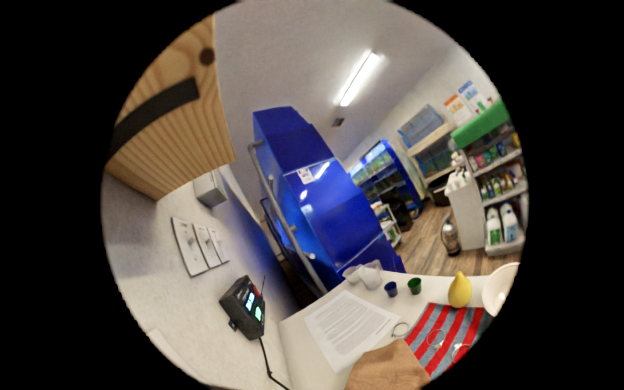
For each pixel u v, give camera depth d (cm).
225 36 32.3
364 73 128.5
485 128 33.1
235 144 166.5
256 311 23.5
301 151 77.8
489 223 47.1
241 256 58.7
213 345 7.9
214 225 38.6
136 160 5.3
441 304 15.2
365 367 9.6
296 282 293.6
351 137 353.1
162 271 8.4
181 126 7.8
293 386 10.0
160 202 13.2
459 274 12.5
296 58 86.0
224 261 31.3
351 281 51.4
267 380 8.4
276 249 637.3
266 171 107.8
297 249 65.3
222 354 7.7
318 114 199.9
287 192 76.1
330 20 45.7
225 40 35.9
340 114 225.0
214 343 8.4
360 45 81.7
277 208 68.0
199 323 9.1
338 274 63.3
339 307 37.8
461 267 68.8
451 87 110.8
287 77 107.2
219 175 43.1
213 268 24.0
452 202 88.5
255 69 80.0
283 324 38.6
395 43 74.0
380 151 324.1
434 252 122.2
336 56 95.7
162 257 9.7
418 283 27.1
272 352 18.8
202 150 12.7
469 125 46.2
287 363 18.1
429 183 267.7
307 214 67.7
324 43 74.5
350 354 16.8
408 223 231.8
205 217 33.3
